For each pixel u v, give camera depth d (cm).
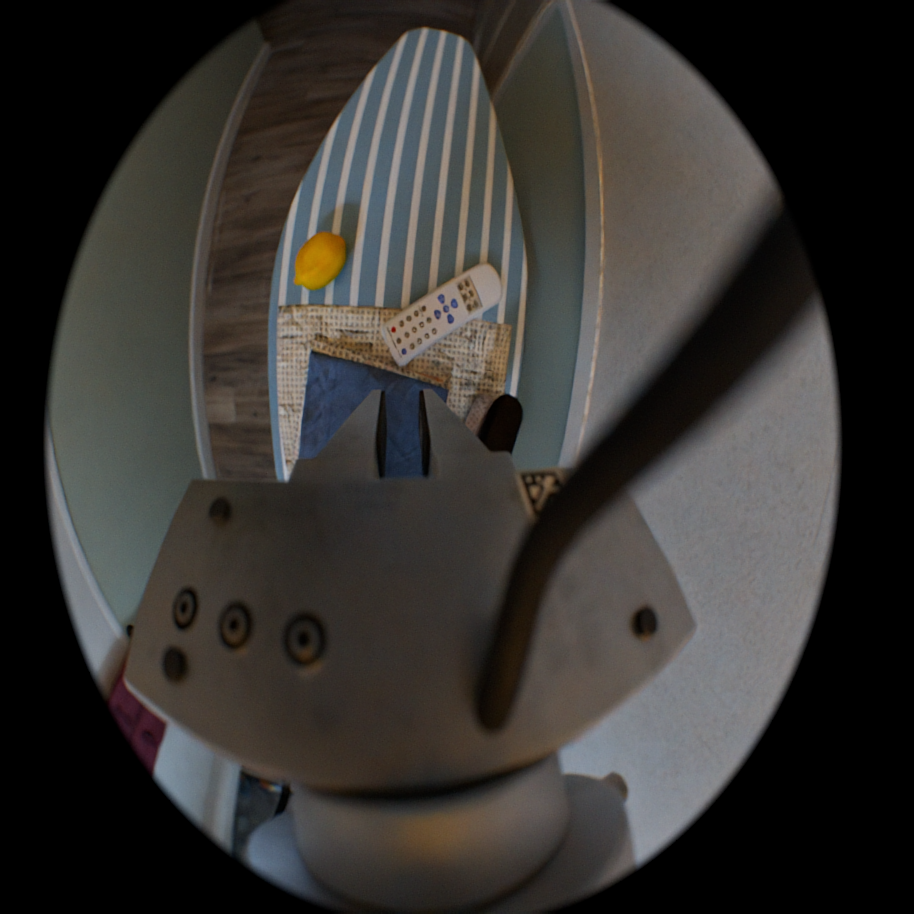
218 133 38.4
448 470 7.2
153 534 50.6
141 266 30.9
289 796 9.6
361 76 57.4
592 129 16.5
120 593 25.1
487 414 25.8
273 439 29.1
